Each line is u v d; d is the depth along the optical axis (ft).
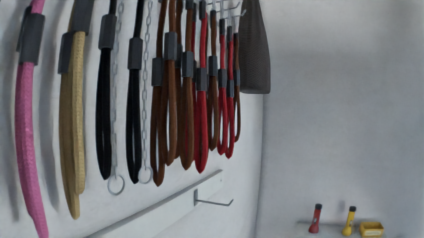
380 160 3.097
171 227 1.513
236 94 2.019
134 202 1.169
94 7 0.825
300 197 3.936
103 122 0.783
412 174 2.698
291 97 3.939
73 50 0.589
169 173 1.481
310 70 3.709
